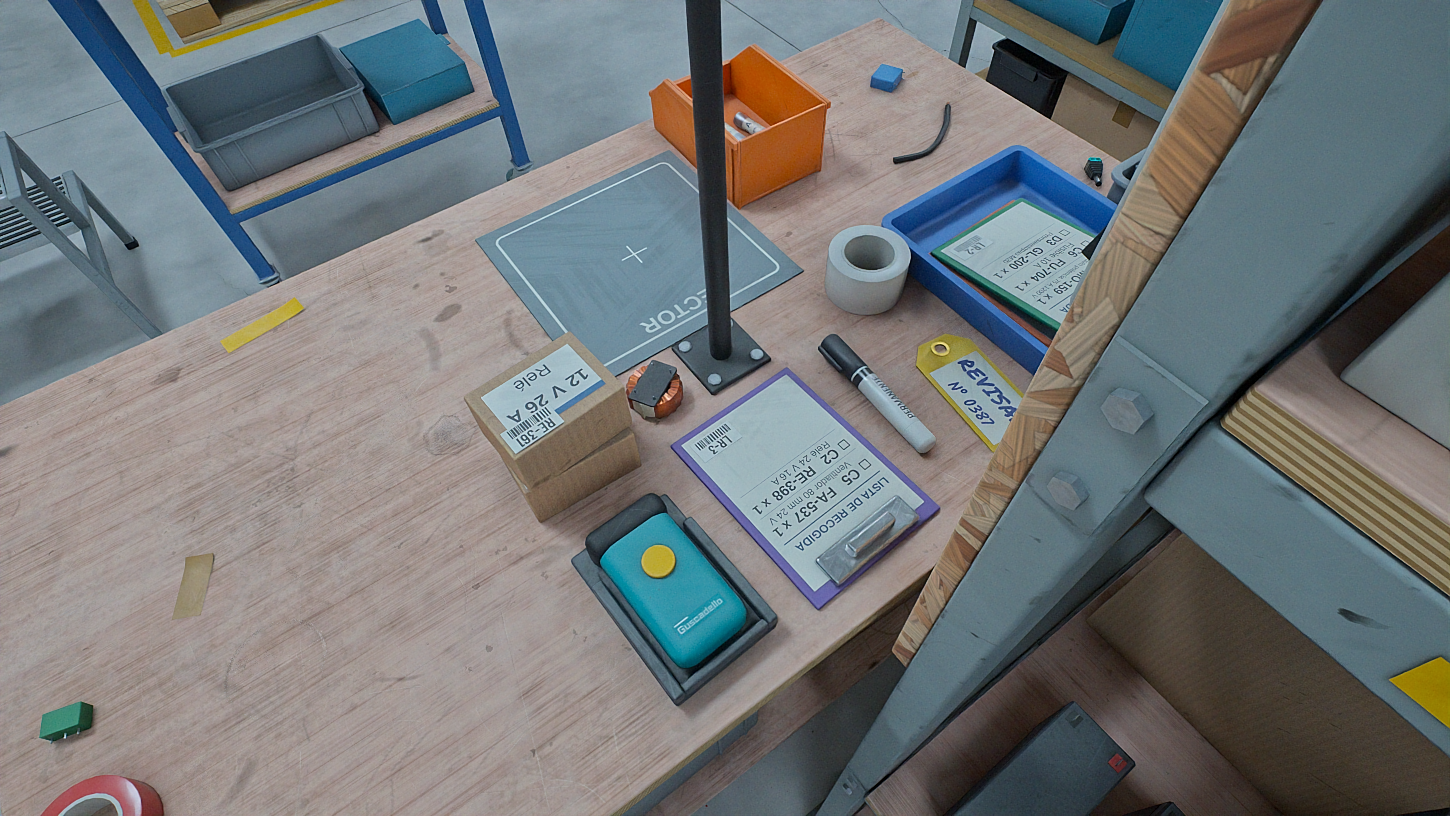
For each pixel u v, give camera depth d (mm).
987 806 605
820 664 1141
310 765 447
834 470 544
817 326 628
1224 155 153
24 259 2033
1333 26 123
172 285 1958
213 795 439
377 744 452
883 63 845
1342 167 132
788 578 504
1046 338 603
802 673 482
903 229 671
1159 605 671
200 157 1773
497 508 541
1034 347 565
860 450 553
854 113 794
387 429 583
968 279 642
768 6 2657
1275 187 143
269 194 1688
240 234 1706
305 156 1741
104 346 1845
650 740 449
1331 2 122
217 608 504
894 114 791
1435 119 118
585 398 482
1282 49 135
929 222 688
